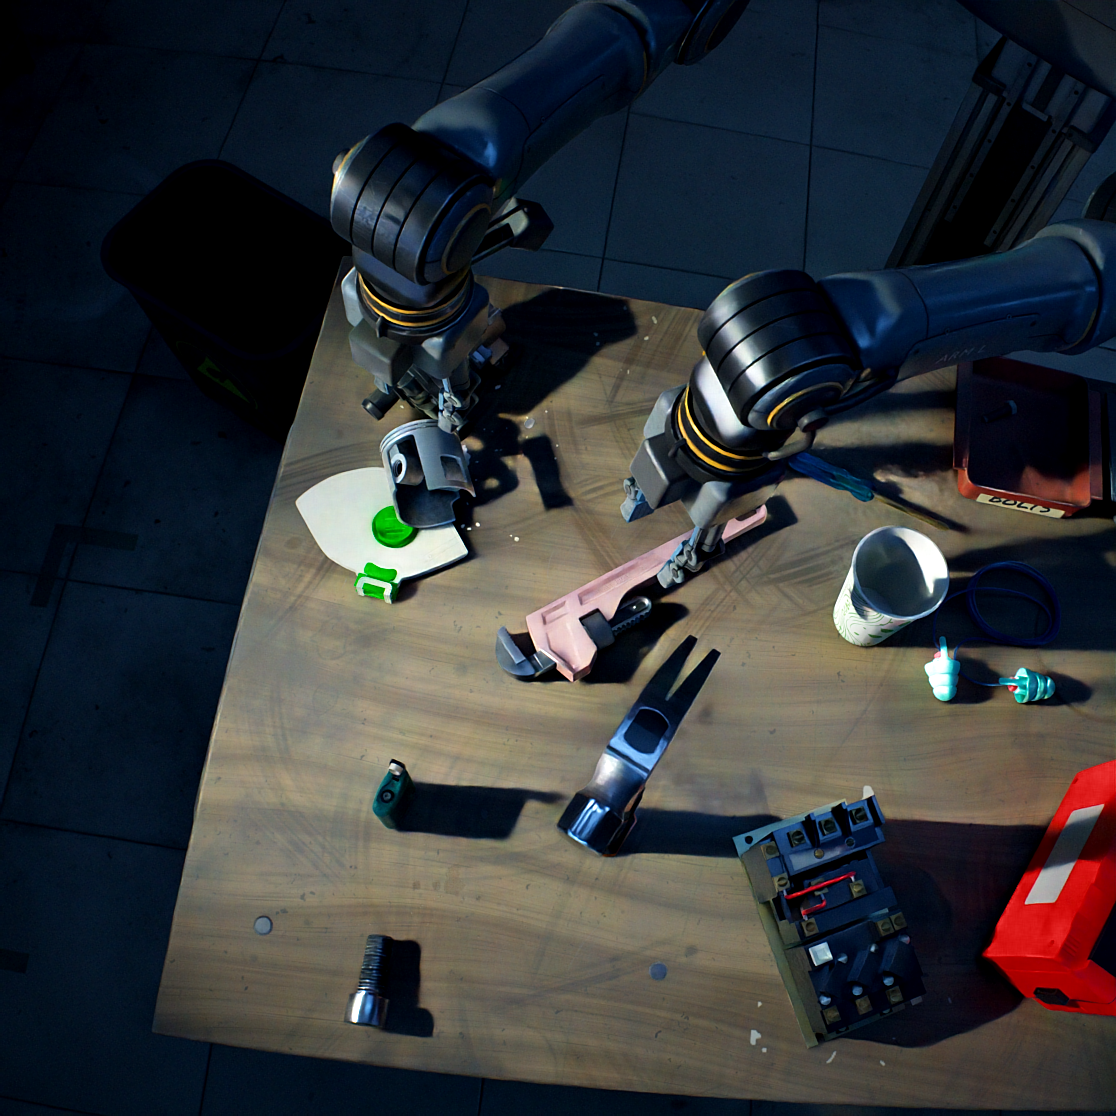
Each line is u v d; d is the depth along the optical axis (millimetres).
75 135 1992
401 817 795
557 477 944
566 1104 1514
